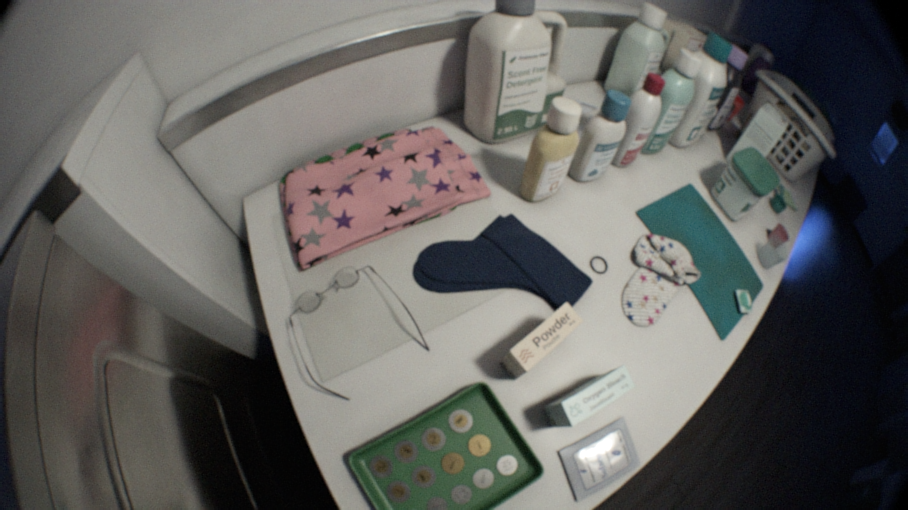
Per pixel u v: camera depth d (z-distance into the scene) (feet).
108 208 0.640
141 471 0.490
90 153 0.543
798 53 5.144
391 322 1.365
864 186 4.723
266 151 1.583
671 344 1.293
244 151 1.494
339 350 1.305
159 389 0.772
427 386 1.246
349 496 1.028
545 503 1.009
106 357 0.558
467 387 1.243
